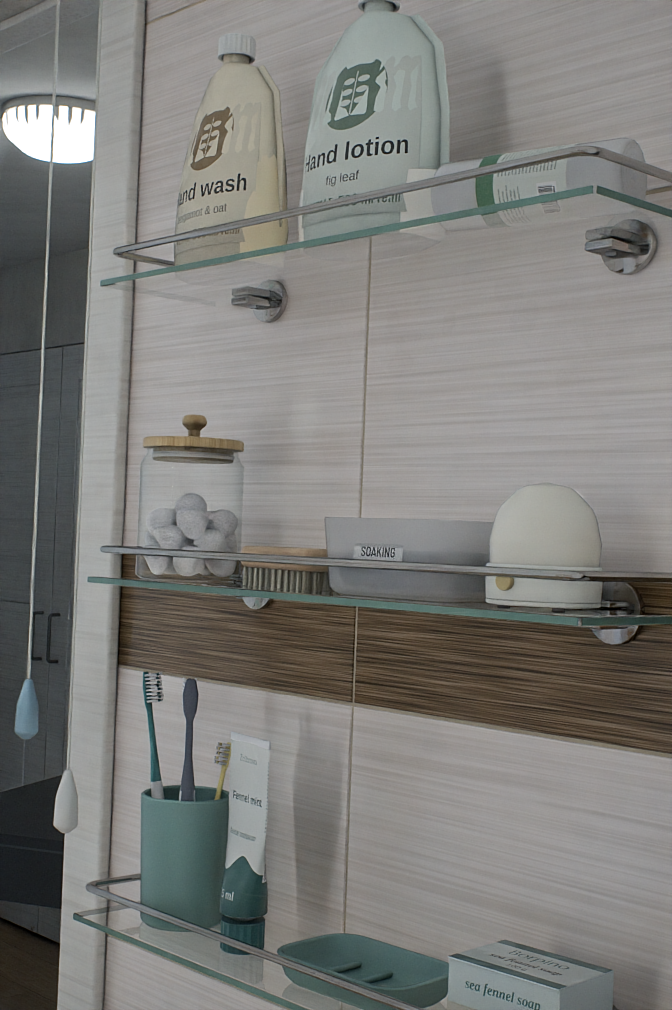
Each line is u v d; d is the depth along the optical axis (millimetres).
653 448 897
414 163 943
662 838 879
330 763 1103
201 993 1209
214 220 1073
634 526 905
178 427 1269
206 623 1227
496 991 840
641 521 901
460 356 1022
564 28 966
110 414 1324
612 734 910
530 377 974
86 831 1323
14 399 5111
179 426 1268
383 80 961
